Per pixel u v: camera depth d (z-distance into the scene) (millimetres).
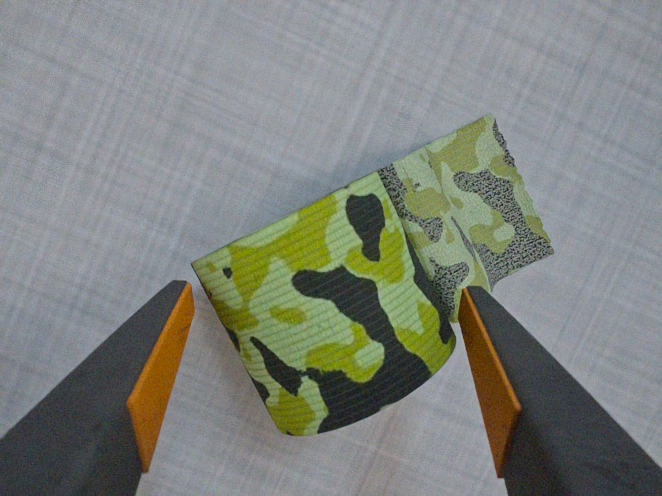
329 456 189
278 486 189
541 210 186
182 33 175
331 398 132
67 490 86
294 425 139
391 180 160
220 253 131
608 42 183
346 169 182
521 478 105
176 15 175
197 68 176
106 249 180
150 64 176
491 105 182
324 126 180
